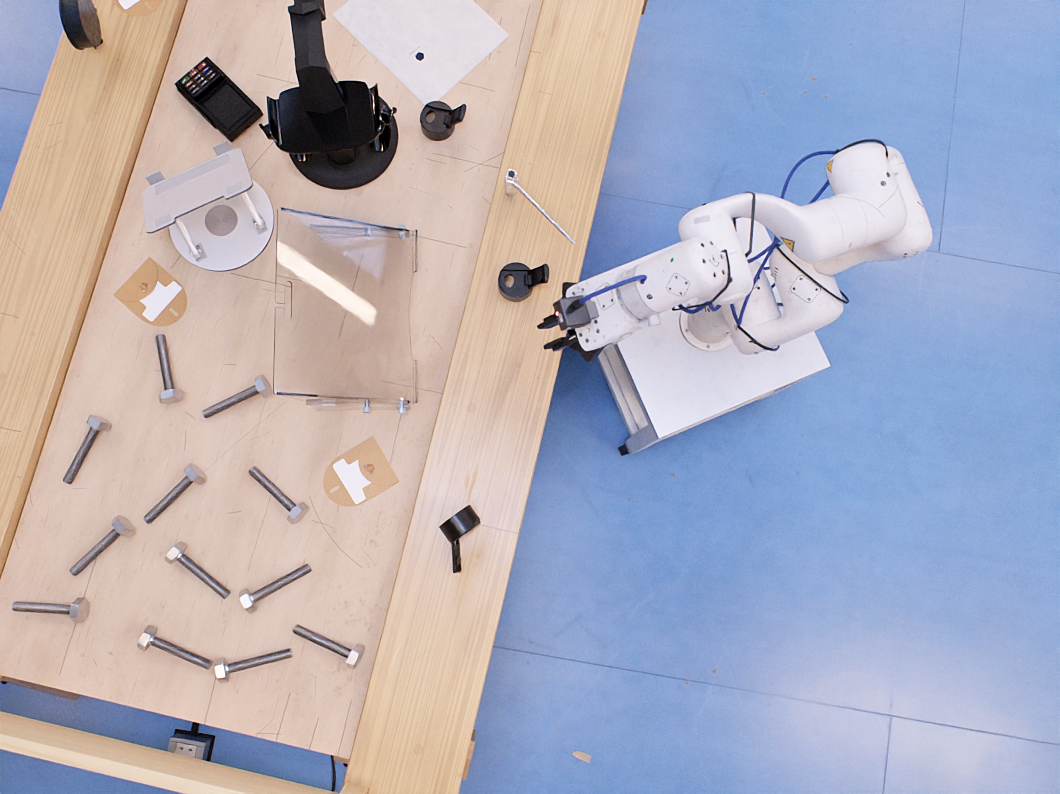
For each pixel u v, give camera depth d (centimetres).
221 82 175.5
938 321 241.3
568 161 175.6
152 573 164.2
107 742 154.0
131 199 175.0
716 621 227.4
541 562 228.4
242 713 160.9
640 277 120.2
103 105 174.7
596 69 178.8
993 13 255.8
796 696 225.1
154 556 164.7
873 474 234.4
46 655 161.5
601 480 232.1
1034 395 238.9
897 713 225.2
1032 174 248.5
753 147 247.4
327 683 162.1
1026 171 248.6
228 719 160.7
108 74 175.7
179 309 171.9
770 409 236.2
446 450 166.2
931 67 252.7
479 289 171.1
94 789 217.1
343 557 165.6
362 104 158.1
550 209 174.0
